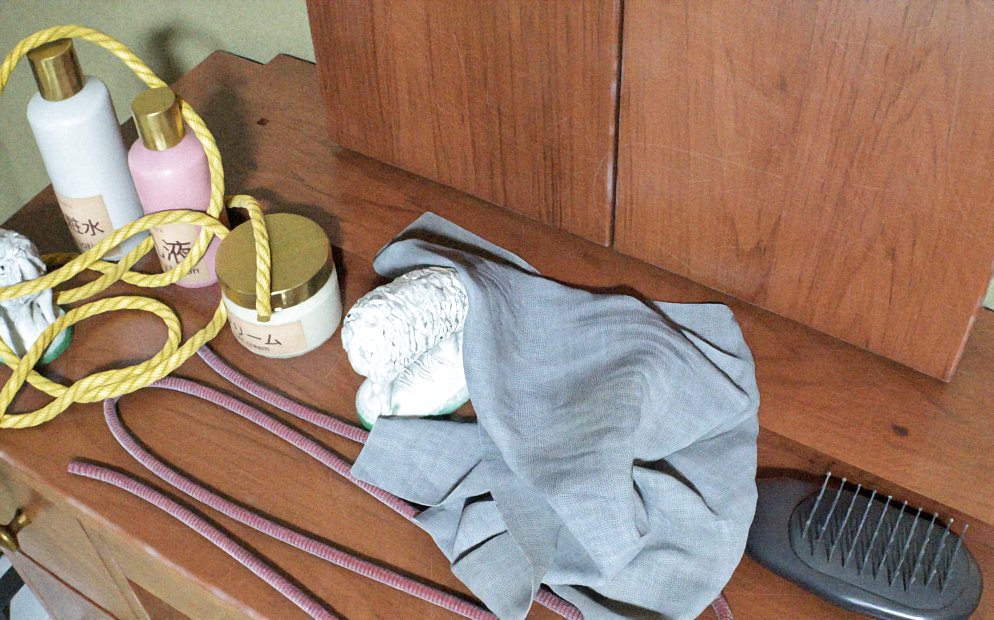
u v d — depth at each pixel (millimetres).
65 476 618
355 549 589
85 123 648
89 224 701
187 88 854
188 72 868
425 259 637
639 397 576
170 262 696
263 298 620
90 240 712
